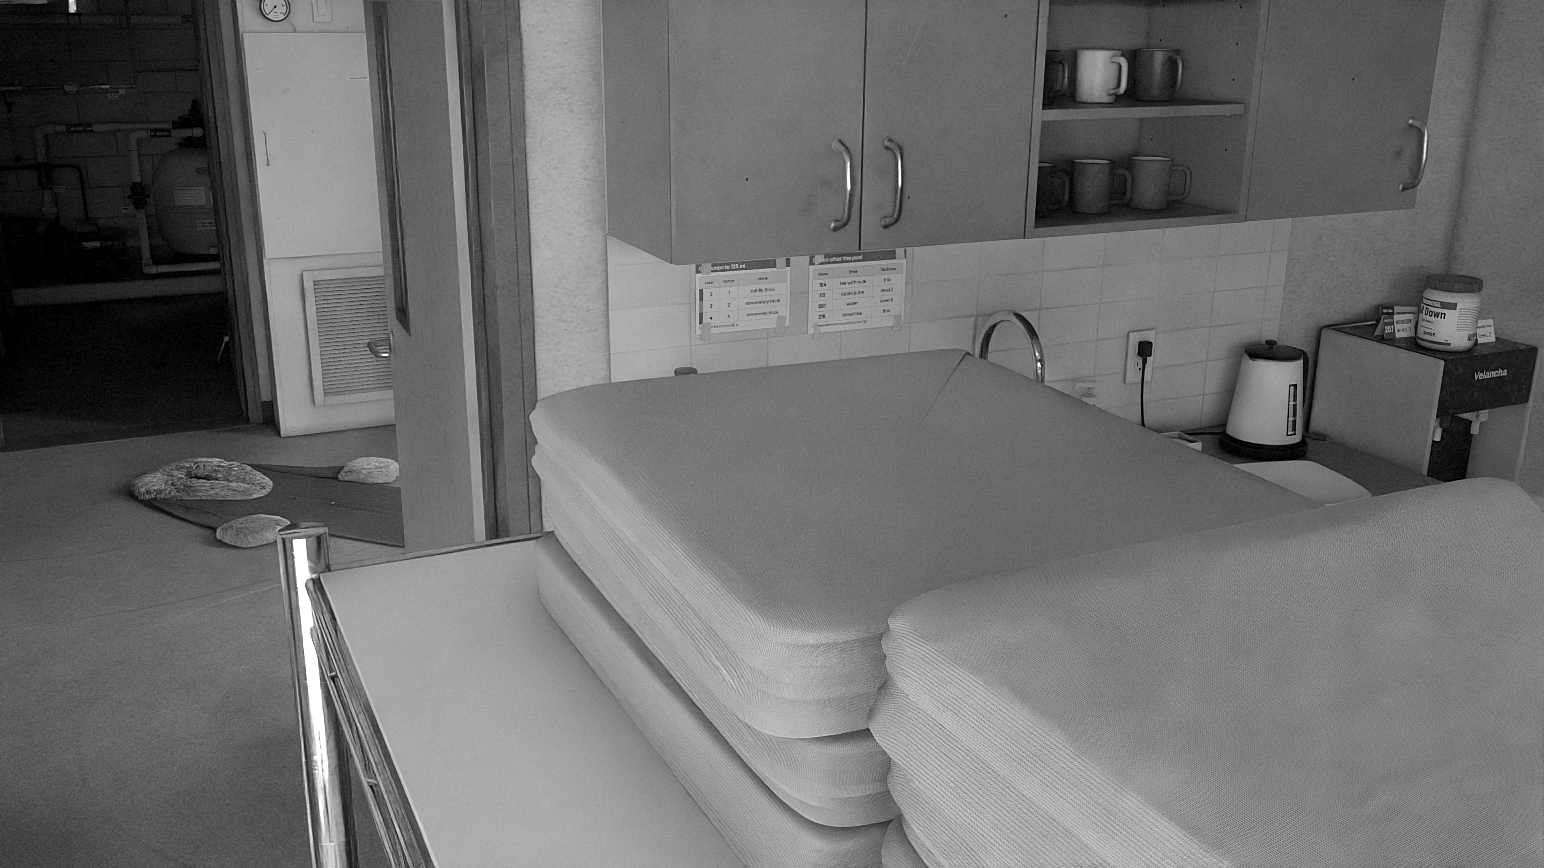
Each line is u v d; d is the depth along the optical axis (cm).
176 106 914.0
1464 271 331.9
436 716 55.8
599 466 55.5
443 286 271.4
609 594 58.7
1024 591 35.2
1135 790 26.8
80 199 904.8
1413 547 38.3
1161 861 25.8
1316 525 39.8
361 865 305.2
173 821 320.7
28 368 702.5
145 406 640.2
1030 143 234.9
